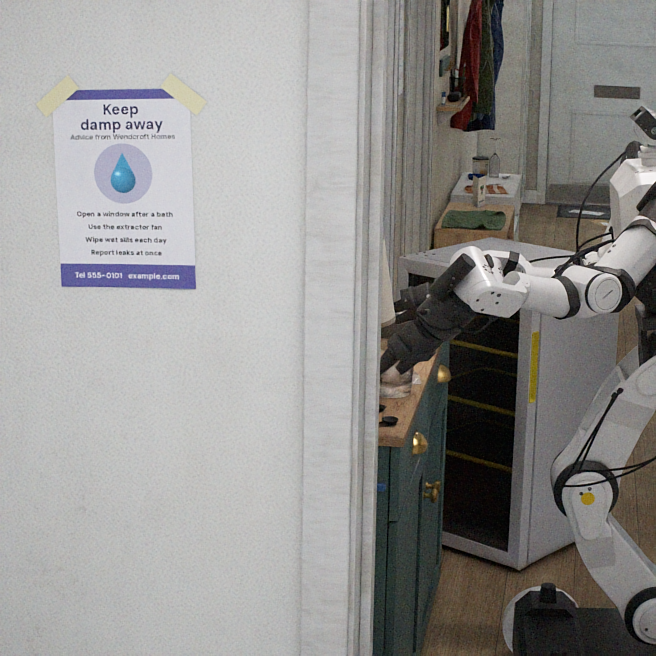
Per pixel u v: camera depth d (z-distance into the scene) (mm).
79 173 1592
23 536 1706
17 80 1580
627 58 10213
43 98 1578
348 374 1586
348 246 1553
